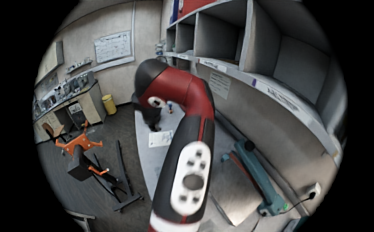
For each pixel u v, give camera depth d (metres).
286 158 0.289
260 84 0.166
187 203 0.093
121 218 0.486
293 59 0.189
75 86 1.041
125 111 2.116
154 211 0.089
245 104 0.498
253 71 0.219
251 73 0.213
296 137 0.245
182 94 0.207
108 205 0.555
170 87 0.199
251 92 0.442
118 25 1.092
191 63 0.908
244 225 0.176
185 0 0.285
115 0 0.534
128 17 1.083
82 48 0.868
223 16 0.245
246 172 0.349
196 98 0.197
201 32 0.305
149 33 1.575
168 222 0.075
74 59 0.853
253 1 0.081
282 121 0.311
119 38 1.300
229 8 0.166
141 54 1.806
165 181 0.116
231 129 0.619
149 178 0.360
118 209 0.522
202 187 0.106
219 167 0.377
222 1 0.138
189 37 0.496
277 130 0.340
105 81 1.686
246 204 0.229
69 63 0.791
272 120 0.361
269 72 0.270
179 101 0.222
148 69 0.178
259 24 0.128
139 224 0.505
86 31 0.684
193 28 0.463
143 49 1.756
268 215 0.158
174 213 0.083
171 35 0.619
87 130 1.431
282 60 0.236
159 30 1.627
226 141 0.568
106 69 1.550
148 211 0.685
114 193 0.672
